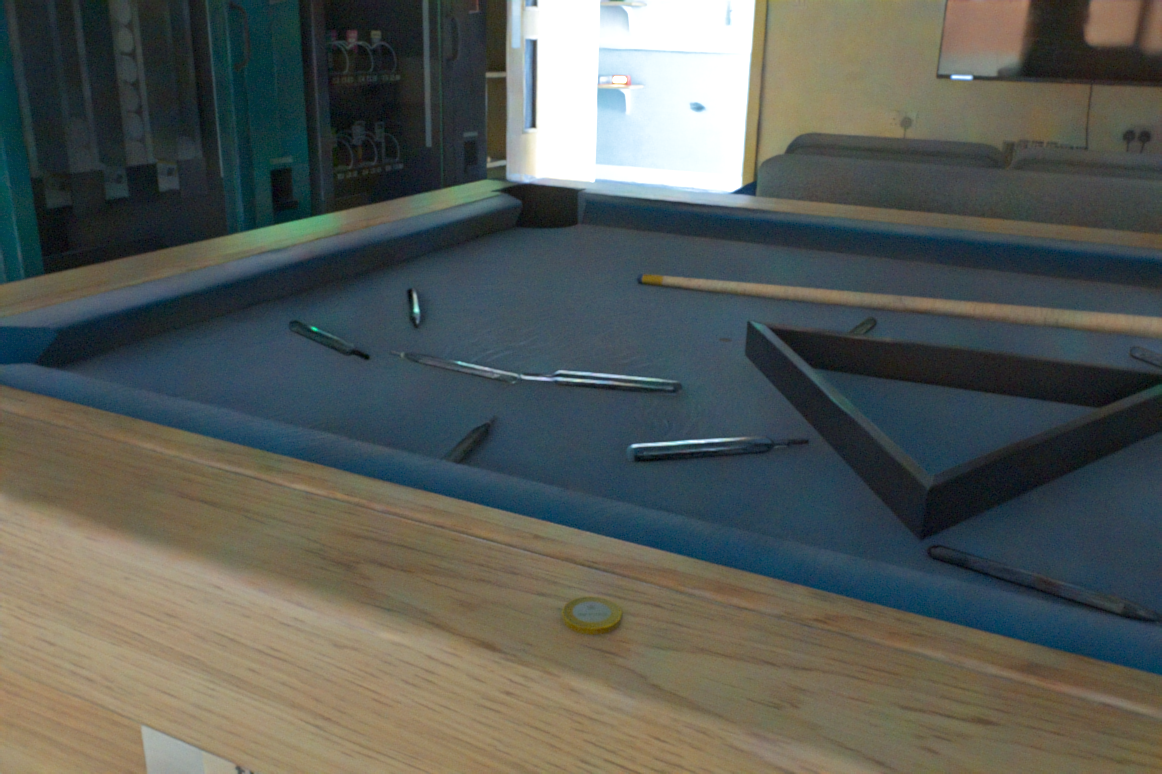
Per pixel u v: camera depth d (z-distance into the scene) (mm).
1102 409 654
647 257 1215
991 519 572
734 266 1179
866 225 1233
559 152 5376
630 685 350
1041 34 4517
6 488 484
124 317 806
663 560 433
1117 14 4370
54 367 781
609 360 831
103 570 452
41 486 487
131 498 477
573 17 5271
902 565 520
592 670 357
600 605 392
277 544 438
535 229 1367
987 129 4797
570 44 5290
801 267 1183
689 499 587
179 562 429
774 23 5092
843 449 645
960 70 4701
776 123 5225
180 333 874
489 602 398
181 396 728
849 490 604
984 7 4586
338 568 420
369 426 682
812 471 629
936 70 4824
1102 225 2137
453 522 461
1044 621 399
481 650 369
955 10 4641
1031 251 1145
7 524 475
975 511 572
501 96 4596
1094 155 2247
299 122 2728
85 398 605
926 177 2274
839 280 1124
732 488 603
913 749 322
